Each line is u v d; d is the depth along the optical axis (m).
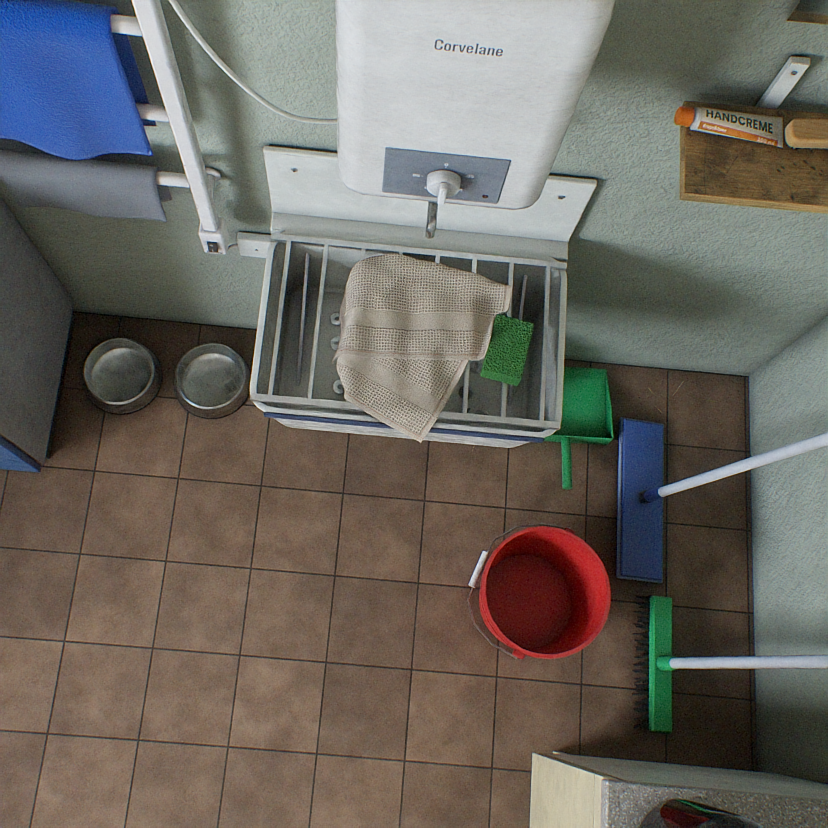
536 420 1.768
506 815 2.255
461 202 1.293
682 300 2.148
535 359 1.958
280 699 2.295
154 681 2.290
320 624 2.346
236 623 2.335
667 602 2.319
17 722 2.250
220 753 2.256
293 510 2.416
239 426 2.466
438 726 2.298
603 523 2.452
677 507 2.474
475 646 2.352
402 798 2.252
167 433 2.451
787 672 2.201
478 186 1.243
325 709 2.294
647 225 1.831
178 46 1.434
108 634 2.313
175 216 1.954
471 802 2.258
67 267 2.254
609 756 2.302
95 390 2.455
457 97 1.068
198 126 1.631
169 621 2.328
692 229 1.832
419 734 2.291
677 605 2.407
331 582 2.374
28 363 2.164
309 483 2.437
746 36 1.312
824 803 1.461
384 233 1.867
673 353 2.465
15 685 2.271
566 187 1.686
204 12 1.357
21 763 2.228
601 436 2.509
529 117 1.093
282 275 1.926
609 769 1.762
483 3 0.934
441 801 2.255
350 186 1.284
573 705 2.329
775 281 2.019
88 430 2.441
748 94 1.430
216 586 2.356
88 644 2.304
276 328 1.787
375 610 2.362
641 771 1.791
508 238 1.879
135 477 2.416
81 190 1.696
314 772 2.256
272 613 2.346
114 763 2.238
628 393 2.549
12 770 2.223
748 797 1.456
